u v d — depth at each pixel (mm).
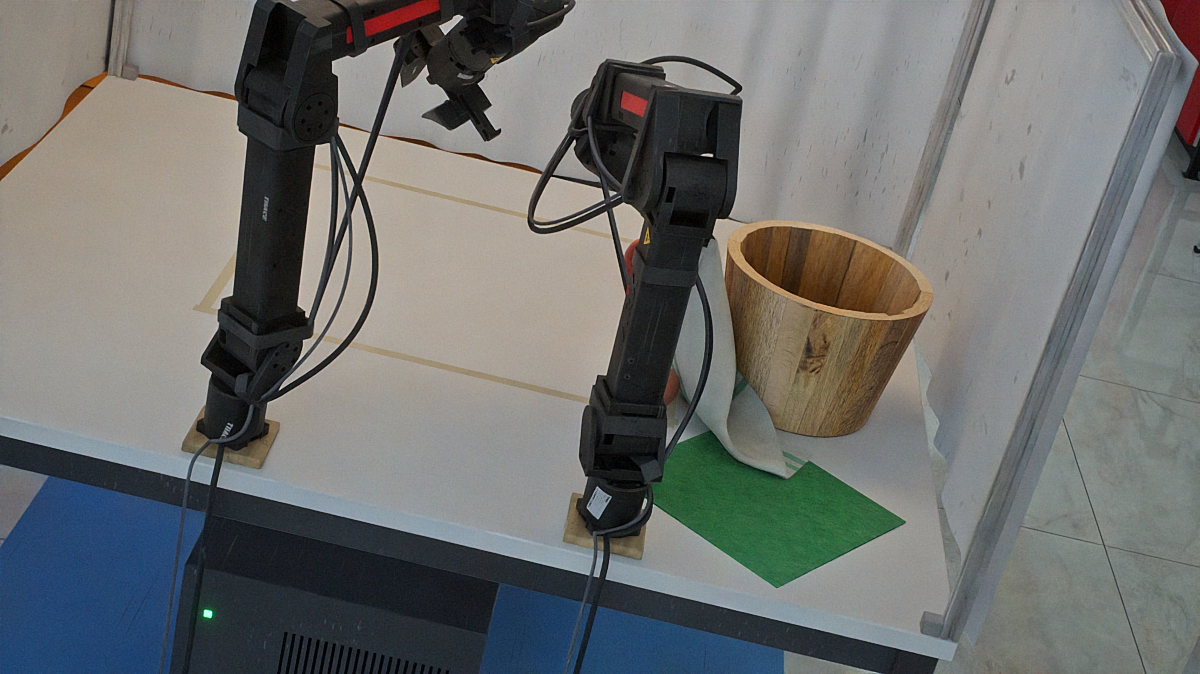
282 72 1729
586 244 2540
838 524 2031
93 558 2713
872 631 1884
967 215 2382
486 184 2646
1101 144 1847
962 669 3360
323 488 1879
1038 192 2068
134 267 2202
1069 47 2085
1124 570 3797
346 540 1907
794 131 2674
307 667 2270
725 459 2102
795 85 2636
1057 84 2101
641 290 1795
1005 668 3393
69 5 2450
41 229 2235
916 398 2346
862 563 1975
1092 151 1869
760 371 2167
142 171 2438
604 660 2764
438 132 2720
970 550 1845
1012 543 1824
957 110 6235
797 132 2675
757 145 2679
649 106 1759
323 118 1736
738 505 2020
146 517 2830
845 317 2091
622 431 1853
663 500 1996
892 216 2716
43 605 2596
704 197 1752
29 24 2328
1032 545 3805
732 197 1761
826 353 2122
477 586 2307
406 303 2272
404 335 2199
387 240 2416
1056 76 2114
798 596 1894
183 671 1944
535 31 1914
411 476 1934
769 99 2647
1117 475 4159
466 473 1962
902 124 2658
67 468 1900
